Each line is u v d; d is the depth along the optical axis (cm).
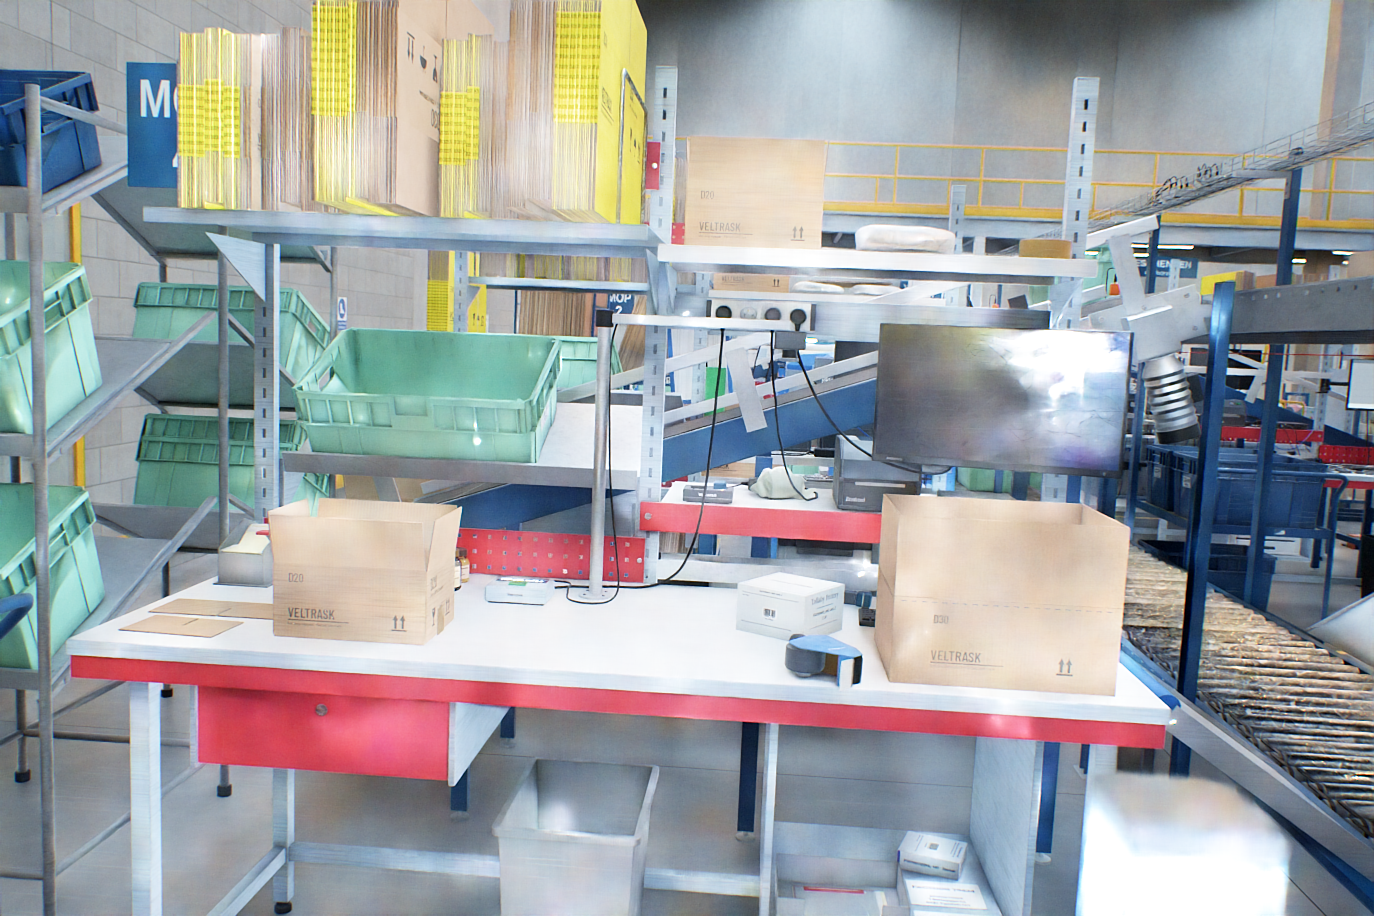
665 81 267.3
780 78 2887.5
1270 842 38.1
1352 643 384.6
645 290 453.0
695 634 233.8
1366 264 682.9
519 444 280.0
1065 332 247.4
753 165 248.0
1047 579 201.6
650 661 212.8
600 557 262.3
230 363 391.2
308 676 209.1
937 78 2859.4
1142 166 2845.9
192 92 223.5
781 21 2872.3
